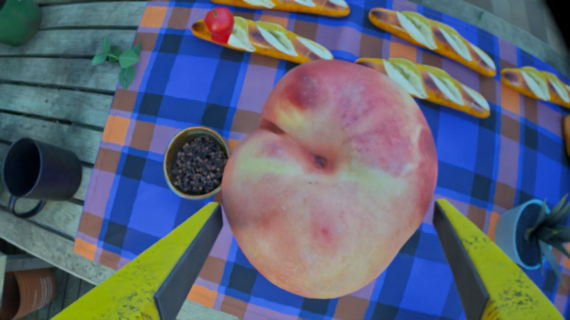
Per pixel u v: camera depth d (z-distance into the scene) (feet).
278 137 0.422
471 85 1.210
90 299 0.316
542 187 1.052
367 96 0.363
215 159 1.470
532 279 1.038
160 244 0.404
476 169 1.193
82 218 1.733
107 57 1.808
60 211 1.785
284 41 1.407
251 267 1.470
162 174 1.620
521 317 0.174
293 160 0.408
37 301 3.147
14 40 1.904
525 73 1.025
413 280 1.256
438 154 1.258
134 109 1.691
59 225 1.781
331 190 0.372
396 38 1.336
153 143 1.646
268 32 1.432
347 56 1.380
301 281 0.398
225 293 1.493
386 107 0.355
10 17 1.704
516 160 1.117
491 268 0.241
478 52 1.119
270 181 0.405
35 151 1.671
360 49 1.385
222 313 1.495
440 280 1.216
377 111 0.355
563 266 0.961
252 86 1.526
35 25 1.935
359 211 0.359
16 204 1.892
